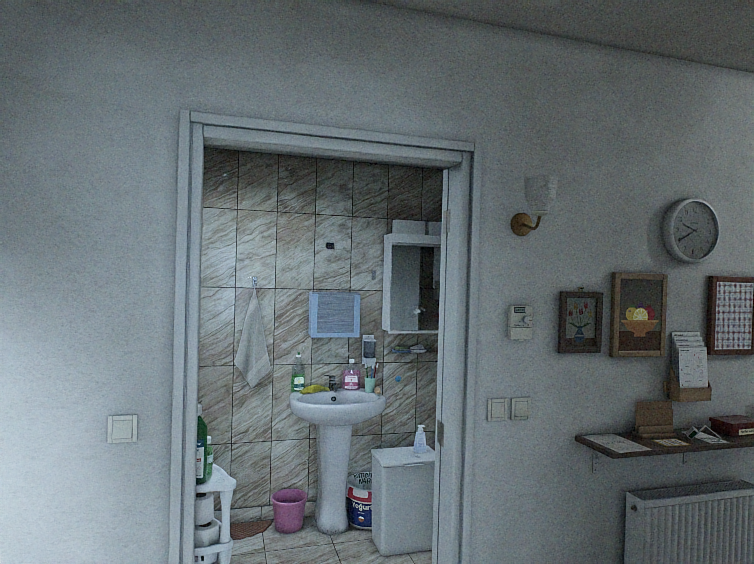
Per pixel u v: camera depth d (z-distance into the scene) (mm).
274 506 3178
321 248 3405
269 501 3341
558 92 1968
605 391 2054
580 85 1995
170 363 1594
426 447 3201
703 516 2047
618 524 2084
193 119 1567
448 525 1879
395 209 3545
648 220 2098
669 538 2001
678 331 2152
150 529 1587
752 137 2247
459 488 1861
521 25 1883
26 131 1474
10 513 1480
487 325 1901
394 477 2928
